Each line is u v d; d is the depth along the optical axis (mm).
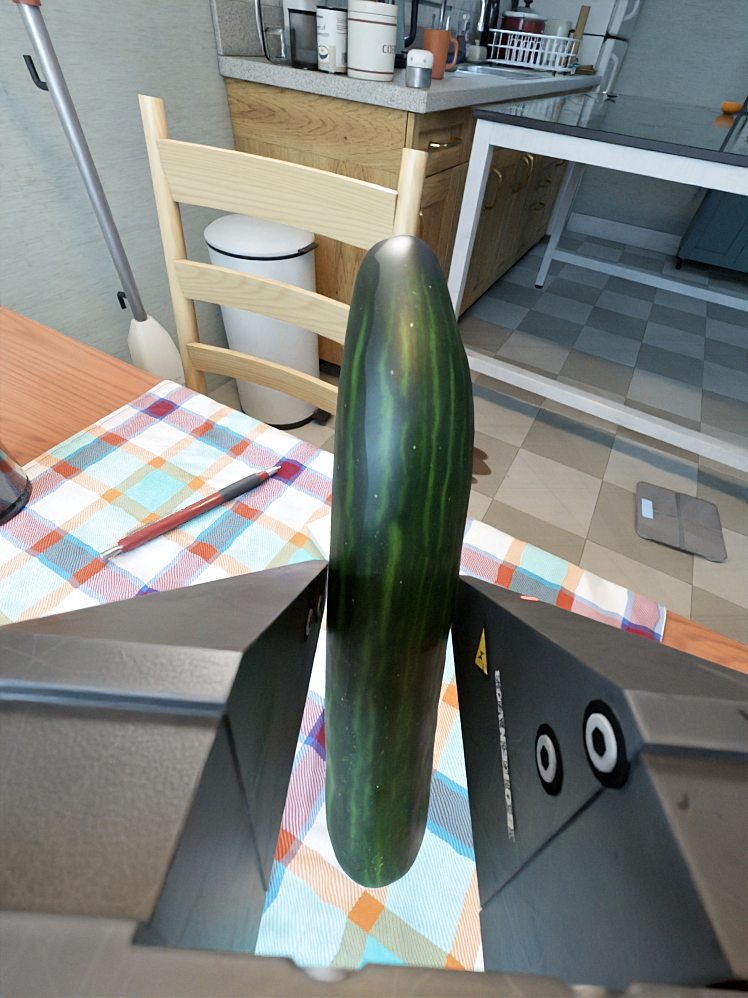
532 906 58
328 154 1190
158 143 546
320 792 213
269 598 68
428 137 1147
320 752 224
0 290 958
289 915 183
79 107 949
